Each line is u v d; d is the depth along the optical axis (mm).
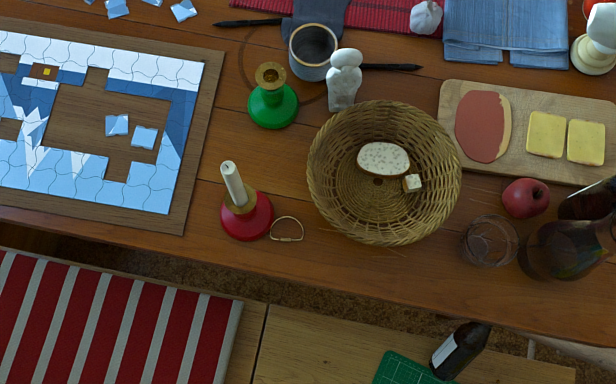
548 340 1290
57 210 863
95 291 1086
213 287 1579
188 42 943
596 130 877
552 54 927
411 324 1552
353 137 883
